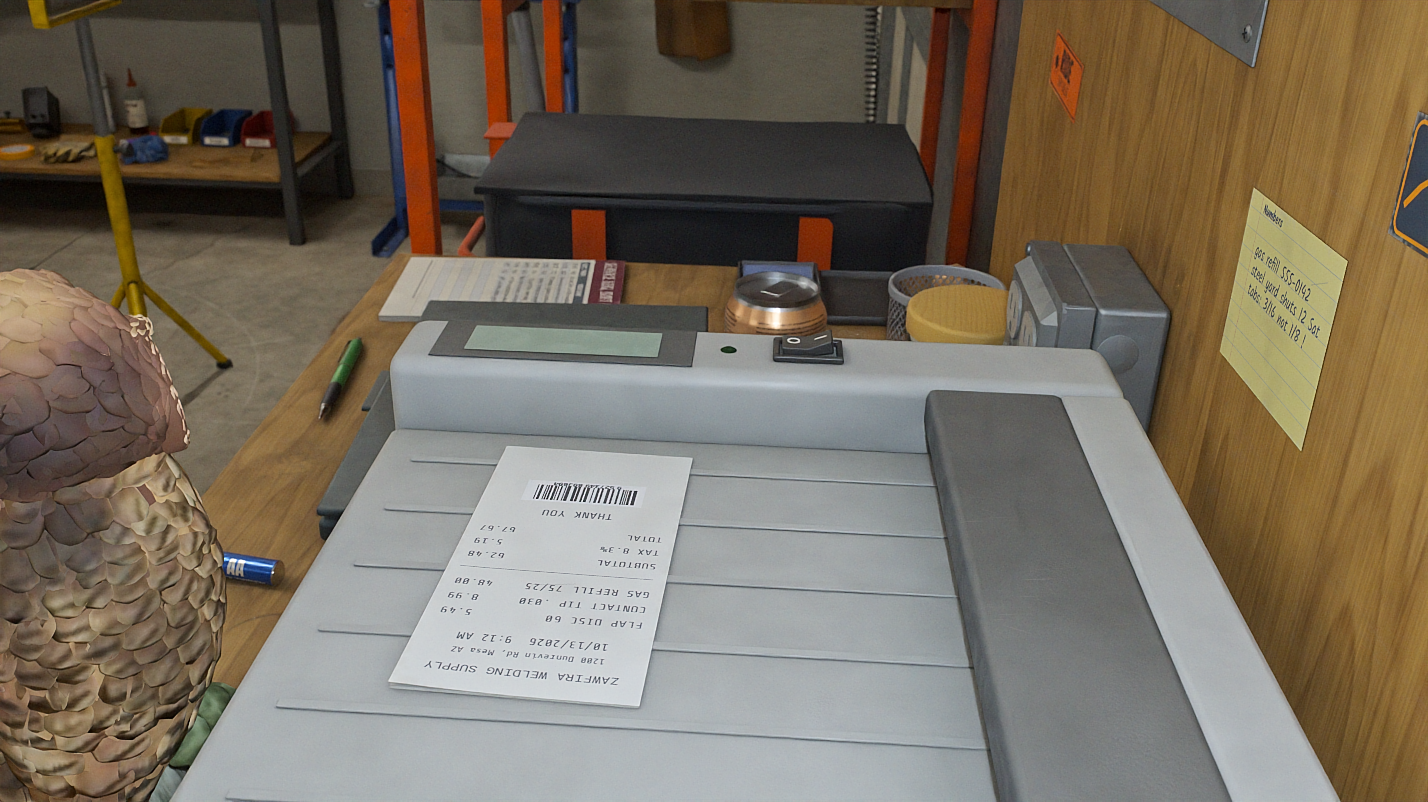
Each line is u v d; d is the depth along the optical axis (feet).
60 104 14.232
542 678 1.333
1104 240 2.548
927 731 1.278
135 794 1.651
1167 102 2.179
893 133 4.695
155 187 14.597
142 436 1.509
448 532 1.590
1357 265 1.447
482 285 3.699
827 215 3.995
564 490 1.678
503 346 1.835
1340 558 1.455
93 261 12.402
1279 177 1.681
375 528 1.595
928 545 1.584
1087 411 1.705
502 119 5.021
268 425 2.938
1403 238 1.342
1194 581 1.350
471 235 4.564
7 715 1.541
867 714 1.299
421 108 3.828
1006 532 1.430
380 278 3.782
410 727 1.269
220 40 13.791
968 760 1.241
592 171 4.210
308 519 2.579
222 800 1.175
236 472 2.743
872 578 1.517
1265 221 1.719
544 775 1.212
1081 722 1.146
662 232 4.054
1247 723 1.149
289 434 2.901
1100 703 1.170
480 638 1.391
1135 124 2.366
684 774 1.217
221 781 1.197
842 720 1.290
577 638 1.395
